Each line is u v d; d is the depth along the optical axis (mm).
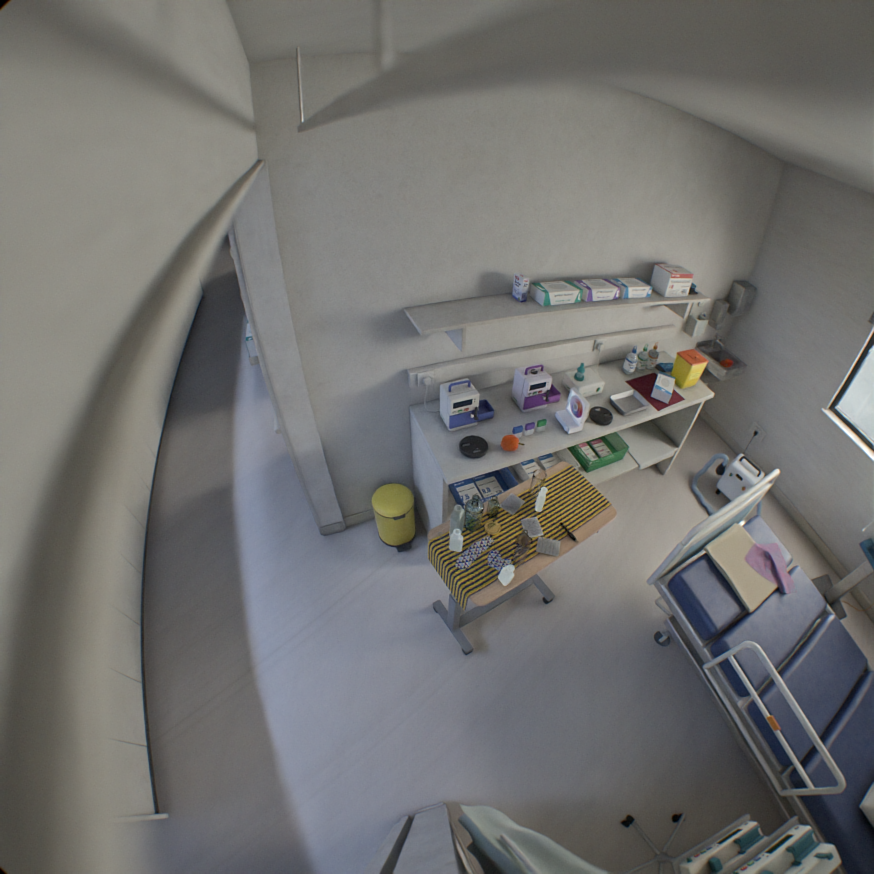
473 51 96
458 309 1742
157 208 163
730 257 2269
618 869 1060
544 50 70
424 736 1680
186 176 221
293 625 2107
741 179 1795
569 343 2215
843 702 998
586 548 2523
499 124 1280
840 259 1679
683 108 1300
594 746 1589
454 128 1247
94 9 64
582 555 2486
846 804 674
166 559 2329
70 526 61
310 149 1130
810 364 2189
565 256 1853
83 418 87
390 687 1878
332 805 1361
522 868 393
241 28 502
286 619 2130
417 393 2122
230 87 444
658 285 2052
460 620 2099
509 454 1906
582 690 1838
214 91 315
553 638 2084
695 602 1529
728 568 1607
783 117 762
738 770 1315
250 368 3991
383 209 1404
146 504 2506
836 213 1573
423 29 696
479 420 2060
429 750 1622
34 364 65
